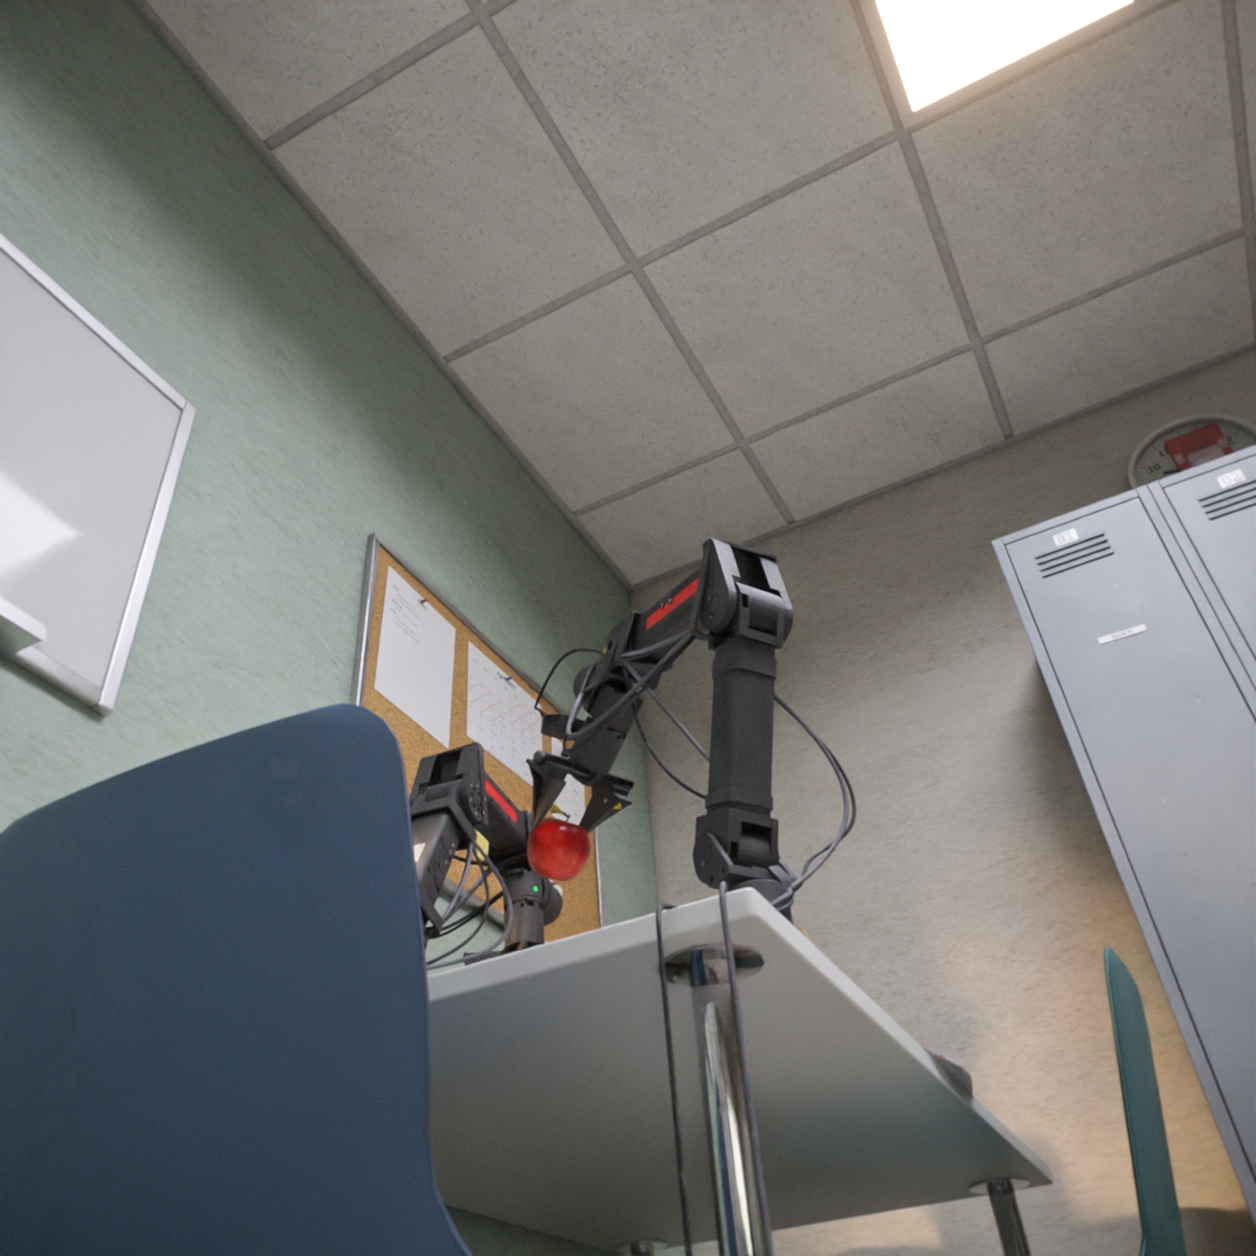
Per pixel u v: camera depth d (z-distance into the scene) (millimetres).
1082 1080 2012
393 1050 676
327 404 2066
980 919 2258
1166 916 1681
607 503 2985
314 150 2179
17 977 829
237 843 788
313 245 2242
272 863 768
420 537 2210
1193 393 2711
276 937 741
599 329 2545
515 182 2256
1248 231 2451
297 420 1952
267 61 2044
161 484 1547
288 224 2179
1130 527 2077
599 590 3037
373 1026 687
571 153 2221
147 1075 737
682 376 2663
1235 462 2052
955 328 2601
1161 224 2418
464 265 2396
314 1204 661
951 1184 1648
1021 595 2108
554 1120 1269
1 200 1481
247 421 1813
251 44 2019
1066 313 2586
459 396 2641
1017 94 2175
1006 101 2184
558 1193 1546
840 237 2397
